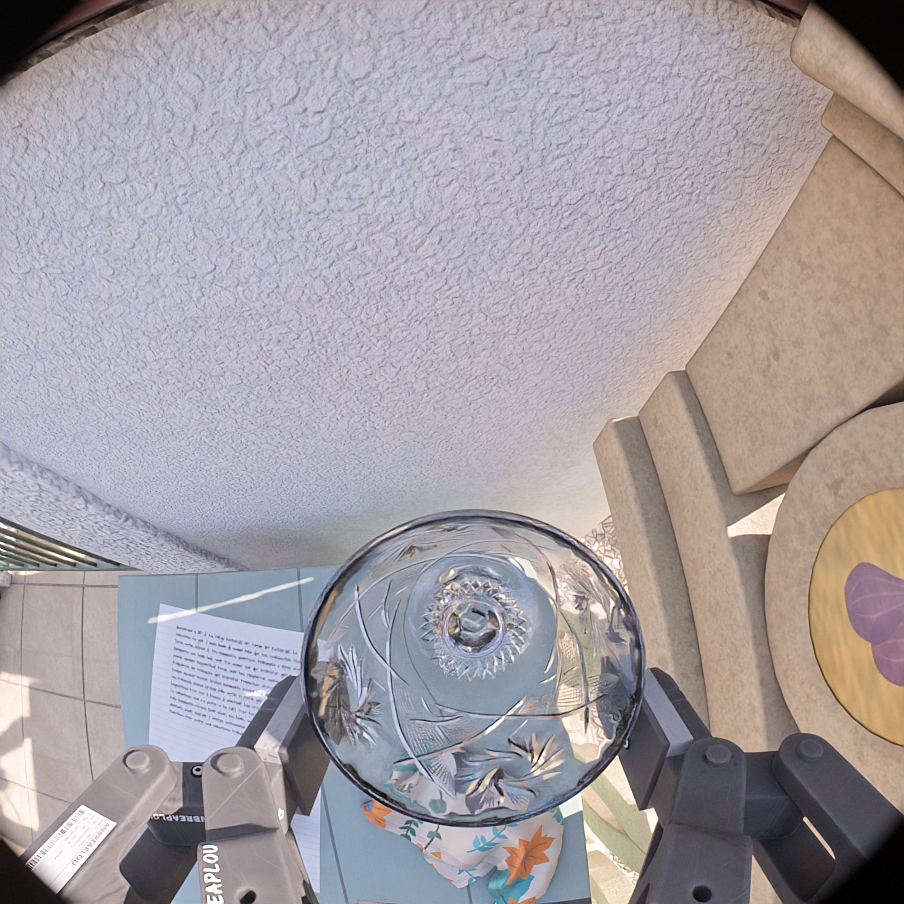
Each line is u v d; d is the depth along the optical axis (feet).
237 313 0.602
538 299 0.686
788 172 0.406
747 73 0.282
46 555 2.300
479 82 0.334
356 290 0.609
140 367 0.652
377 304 0.649
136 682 1.127
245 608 1.268
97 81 0.219
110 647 2.673
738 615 0.570
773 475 0.549
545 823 0.925
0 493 0.901
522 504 1.797
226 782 0.167
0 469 0.773
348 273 0.577
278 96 0.311
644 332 0.785
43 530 1.274
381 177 0.437
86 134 0.263
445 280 0.616
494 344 0.786
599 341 0.805
